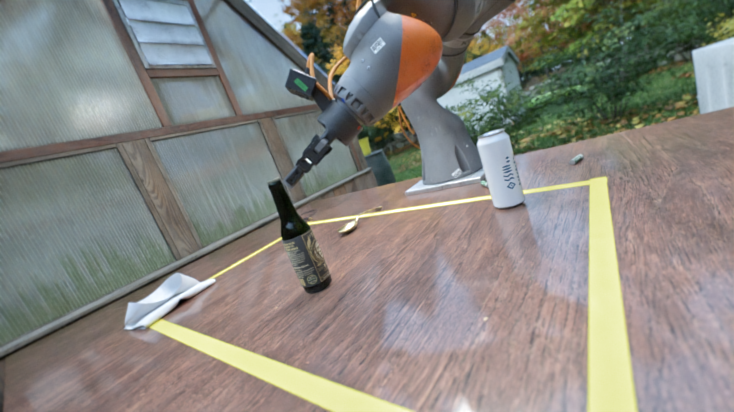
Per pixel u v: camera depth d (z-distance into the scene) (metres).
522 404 0.241
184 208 1.461
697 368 0.223
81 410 0.465
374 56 0.486
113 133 1.291
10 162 1.048
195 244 1.465
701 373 0.219
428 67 0.510
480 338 0.323
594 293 0.328
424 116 1.002
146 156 1.362
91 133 1.235
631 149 0.739
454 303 0.397
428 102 0.984
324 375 0.352
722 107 1.414
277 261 0.873
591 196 0.562
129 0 1.398
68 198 1.154
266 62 1.974
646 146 0.722
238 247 1.281
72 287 1.126
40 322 1.053
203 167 1.560
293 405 0.324
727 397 0.200
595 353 0.261
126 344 0.662
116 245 1.242
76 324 0.982
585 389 0.236
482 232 0.577
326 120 0.517
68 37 1.226
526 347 0.292
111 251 1.227
